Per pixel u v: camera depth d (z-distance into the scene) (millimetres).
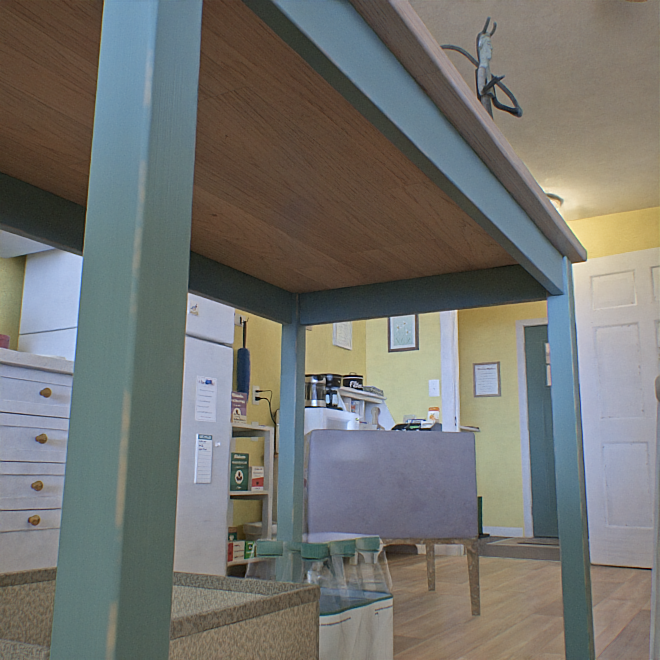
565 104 3600
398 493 2931
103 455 287
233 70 606
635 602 3254
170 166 321
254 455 4387
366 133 714
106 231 310
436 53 589
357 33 521
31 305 2955
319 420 4397
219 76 615
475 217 769
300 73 609
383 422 5584
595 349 4890
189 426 2868
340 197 877
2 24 547
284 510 1253
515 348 7265
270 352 4639
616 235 5024
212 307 3064
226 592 655
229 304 1169
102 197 315
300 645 581
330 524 2872
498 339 7369
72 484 292
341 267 1169
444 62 605
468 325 7555
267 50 577
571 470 1032
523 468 6995
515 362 7239
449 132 681
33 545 2331
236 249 1082
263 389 4533
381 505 2912
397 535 2901
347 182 833
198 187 852
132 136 313
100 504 283
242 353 4276
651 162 4243
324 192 863
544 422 6992
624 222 5013
